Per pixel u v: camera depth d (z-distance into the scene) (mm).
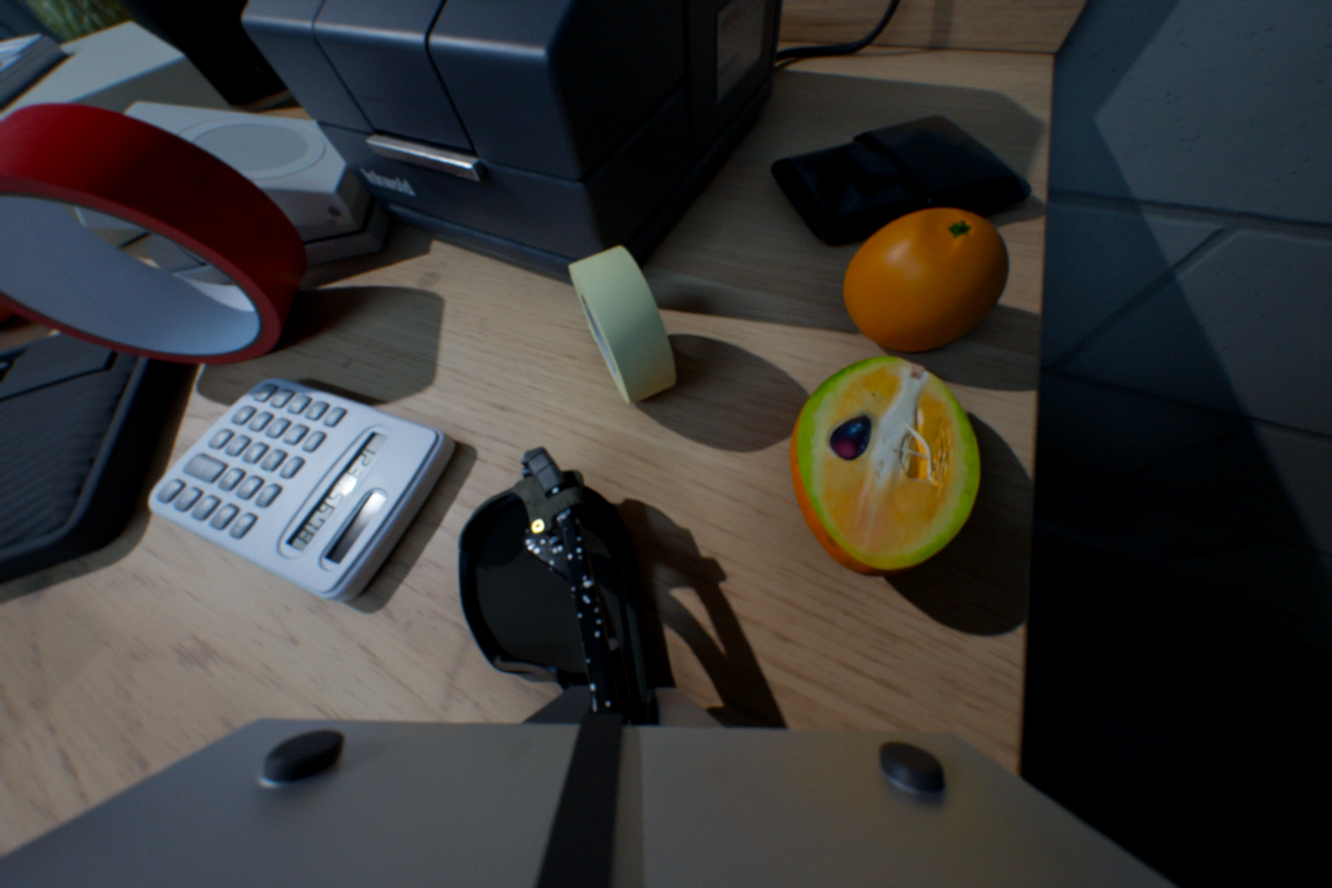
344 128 189
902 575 125
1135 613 853
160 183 148
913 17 282
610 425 162
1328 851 661
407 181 197
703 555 134
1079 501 652
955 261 125
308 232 224
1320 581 577
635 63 144
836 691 112
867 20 293
